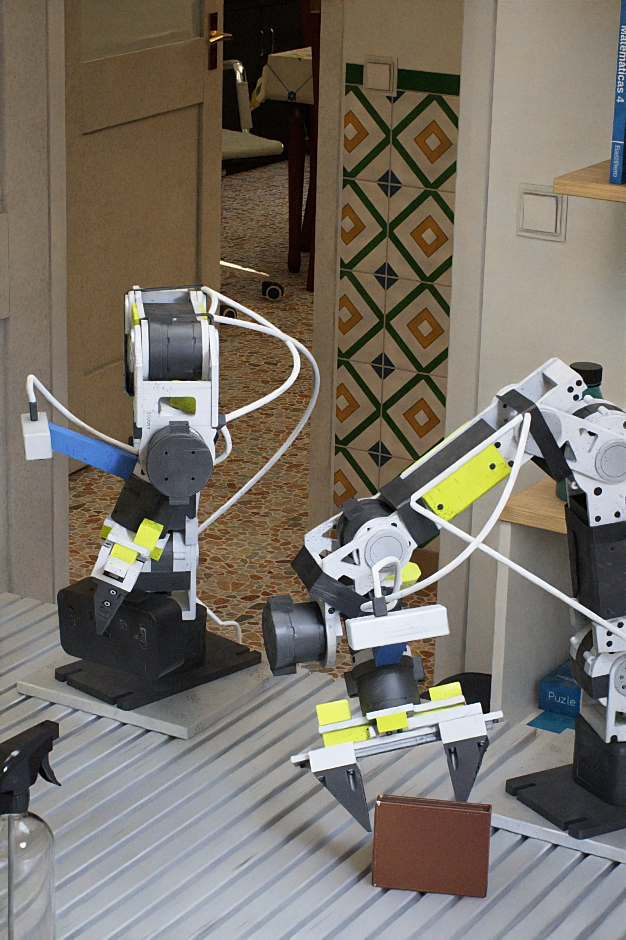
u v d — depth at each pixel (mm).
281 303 7401
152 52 5652
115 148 5590
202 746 2412
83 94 5389
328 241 4864
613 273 3338
